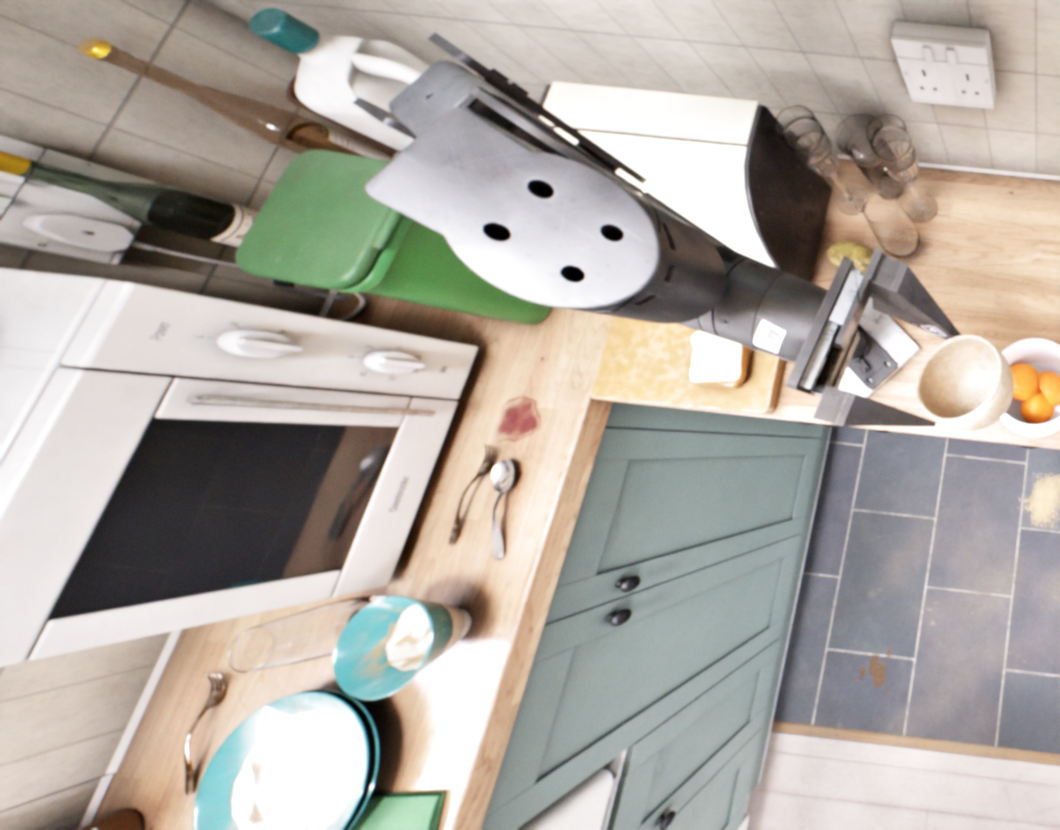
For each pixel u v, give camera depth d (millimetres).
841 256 655
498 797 600
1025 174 726
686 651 922
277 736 542
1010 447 1538
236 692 567
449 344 615
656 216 144
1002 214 714
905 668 1394
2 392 374
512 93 264
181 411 428
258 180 605
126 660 549
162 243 545
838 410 224
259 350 458
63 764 519
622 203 134
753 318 210
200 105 559
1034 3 447
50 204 471
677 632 892
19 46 460
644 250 139
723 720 1065
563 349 663
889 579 1448
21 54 462
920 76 520
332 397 518
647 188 540
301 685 569
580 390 650
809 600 1433
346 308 674
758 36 520
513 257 125
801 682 1384
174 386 424
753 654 1150
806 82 582
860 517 1487
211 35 562
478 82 225
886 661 1398
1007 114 600
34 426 371
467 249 121
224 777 526
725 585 1022
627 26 526
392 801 538
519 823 629
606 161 329
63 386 378
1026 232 707
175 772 549
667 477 828
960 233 706
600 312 143
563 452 632
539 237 127
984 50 476
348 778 535
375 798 540
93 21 494
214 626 583
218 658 575
